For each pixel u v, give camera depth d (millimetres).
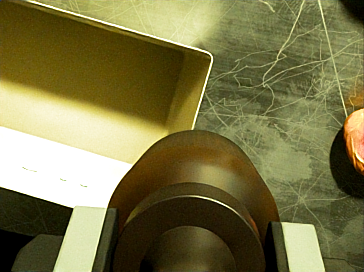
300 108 412
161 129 426
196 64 392
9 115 435
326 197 428
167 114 422
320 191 428
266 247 125
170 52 409
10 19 414
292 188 429
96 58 416
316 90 407
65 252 110
